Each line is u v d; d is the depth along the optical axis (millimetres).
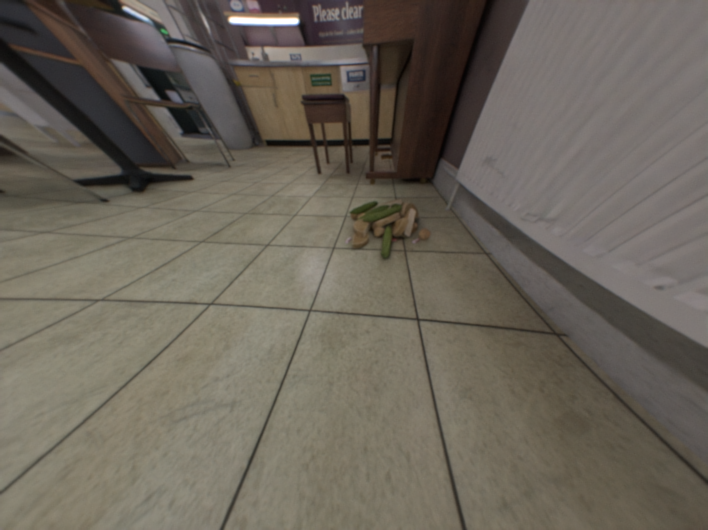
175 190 1233
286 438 271
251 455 263
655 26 284
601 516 235
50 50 1380
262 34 2806
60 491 268
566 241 326
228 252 656
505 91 528
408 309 435
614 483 252
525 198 419
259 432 278
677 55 261
